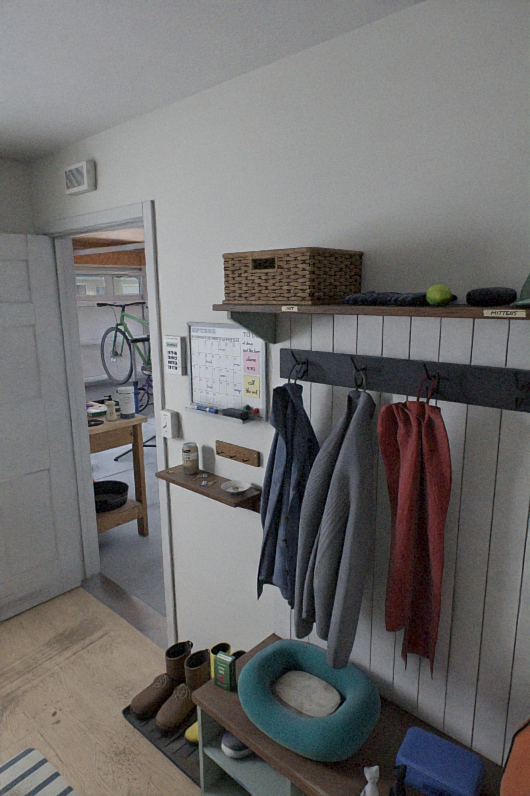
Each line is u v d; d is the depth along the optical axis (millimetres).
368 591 1623
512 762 1169
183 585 2358
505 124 1157
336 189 1478
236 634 2147
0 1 1214
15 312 2604
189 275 1976
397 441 1379
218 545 2130
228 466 2004
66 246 2804
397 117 1323
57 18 1292
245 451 1900
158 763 1937
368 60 1350
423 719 1560
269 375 1777
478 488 1326
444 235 1291
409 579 1392
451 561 1411
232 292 1469
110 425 3355
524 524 1262
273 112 1584
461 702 1462
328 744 1390
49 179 2581
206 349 1966
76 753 1982
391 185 1364
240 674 1633
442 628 1464
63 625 2744
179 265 2007
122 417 3499
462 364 1288
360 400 1474
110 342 7394
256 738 1507
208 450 2073
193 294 1978
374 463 1529
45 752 1988
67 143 2380
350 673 1601
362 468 1422
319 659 1671
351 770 1404
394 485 1411
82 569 3149
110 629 2708
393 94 1320
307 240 1576
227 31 1366
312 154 1514
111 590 3052
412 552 1376
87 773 1900
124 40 1409
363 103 1379
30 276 2636
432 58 1241
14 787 1841
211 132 1775
